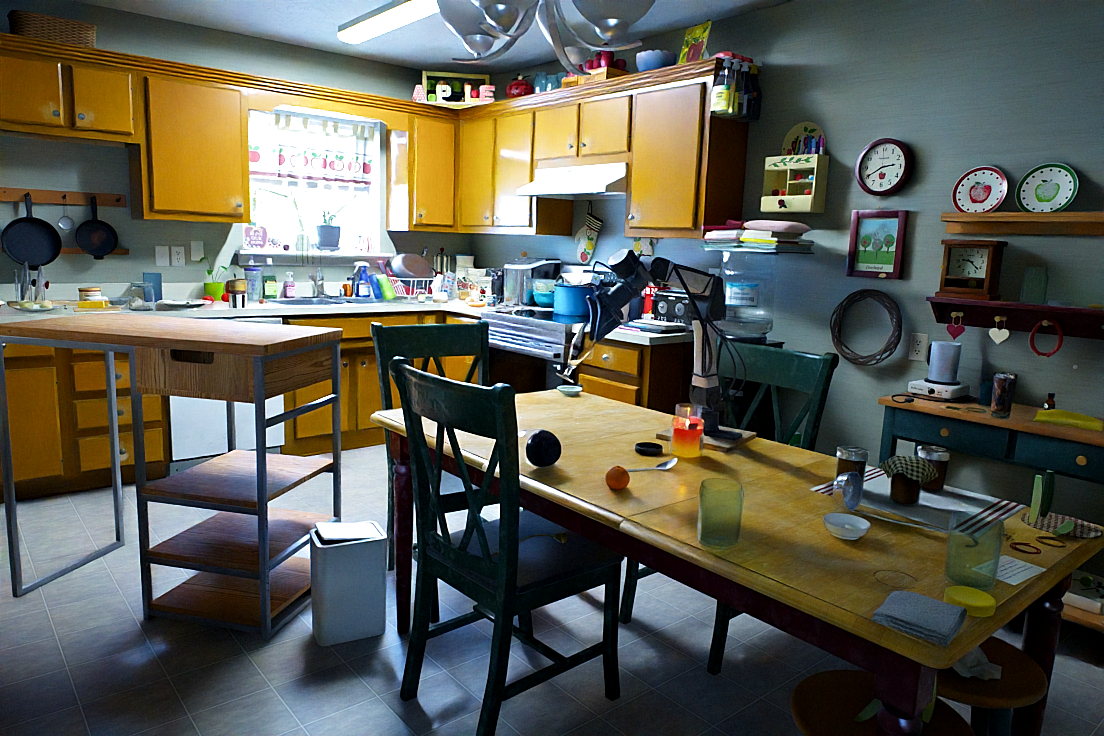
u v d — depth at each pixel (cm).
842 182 336.9
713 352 218.7
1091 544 153.7
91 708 207.9
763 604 138.5
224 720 205.1
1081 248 269.4
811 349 355.2
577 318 416.4
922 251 312.4
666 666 240.0
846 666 243.8
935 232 307.8
